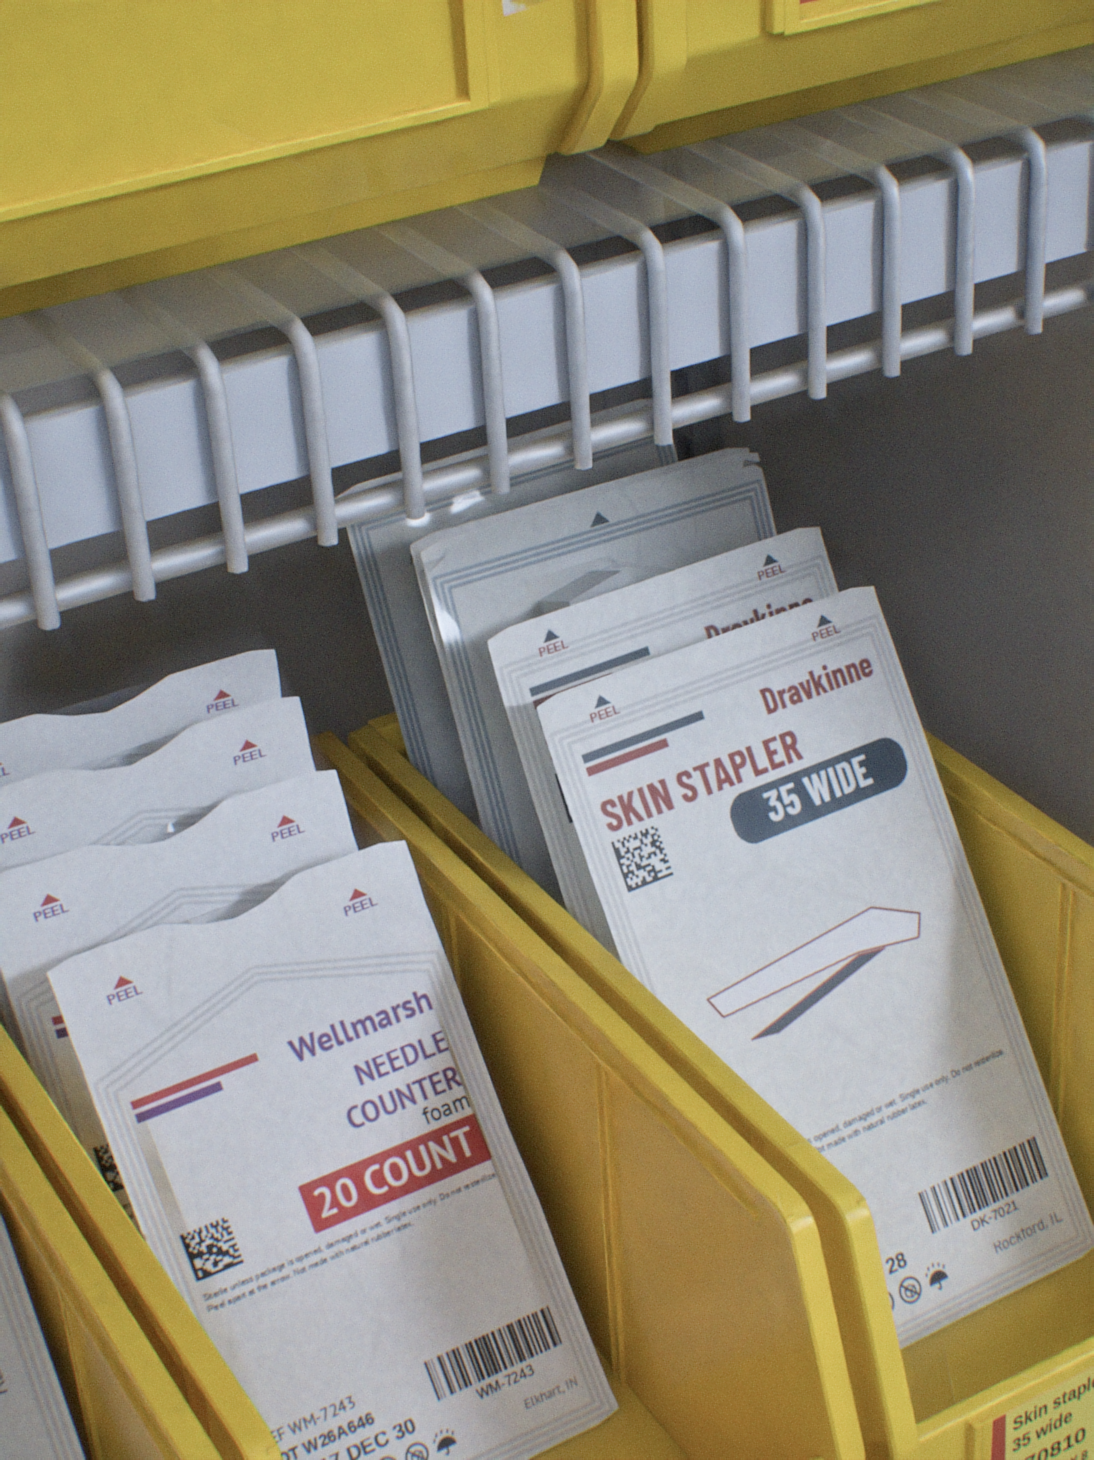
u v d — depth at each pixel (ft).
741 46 1.425
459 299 1.365
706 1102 2.071
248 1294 2.212
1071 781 2.709
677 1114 2.069
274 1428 2.198
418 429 1.370
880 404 2.809
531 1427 2.281
